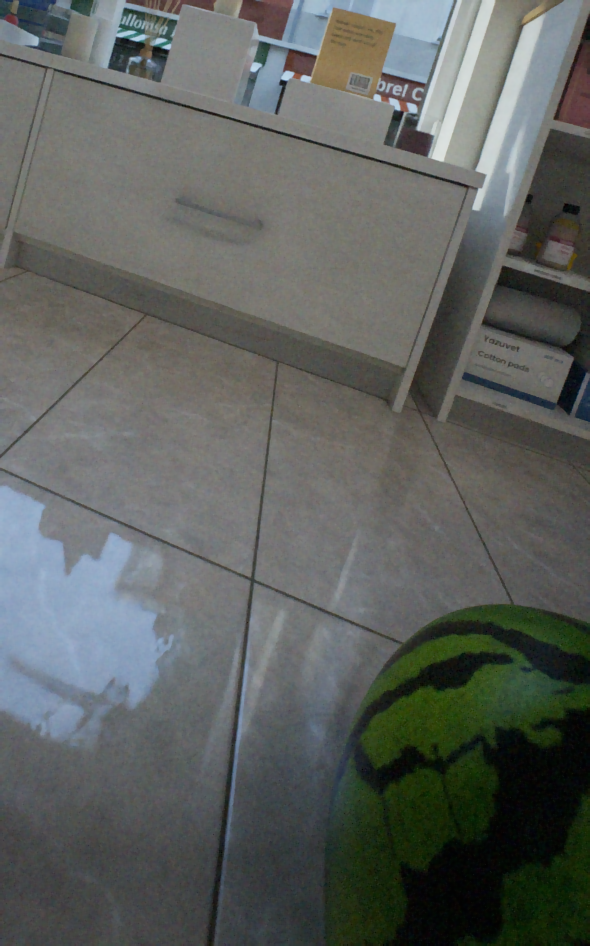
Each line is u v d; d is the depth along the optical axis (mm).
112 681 381
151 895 276
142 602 453
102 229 1117
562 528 761
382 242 1004
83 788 314
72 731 342
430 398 1094
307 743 375
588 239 1207
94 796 311
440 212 980
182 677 398
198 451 702
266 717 386
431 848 196
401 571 581
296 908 287
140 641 418
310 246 1031
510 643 248
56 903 264
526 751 203
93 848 288
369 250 1009
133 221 1103
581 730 204
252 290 1058
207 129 1063
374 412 983
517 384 1051
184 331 1118
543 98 991
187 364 962
